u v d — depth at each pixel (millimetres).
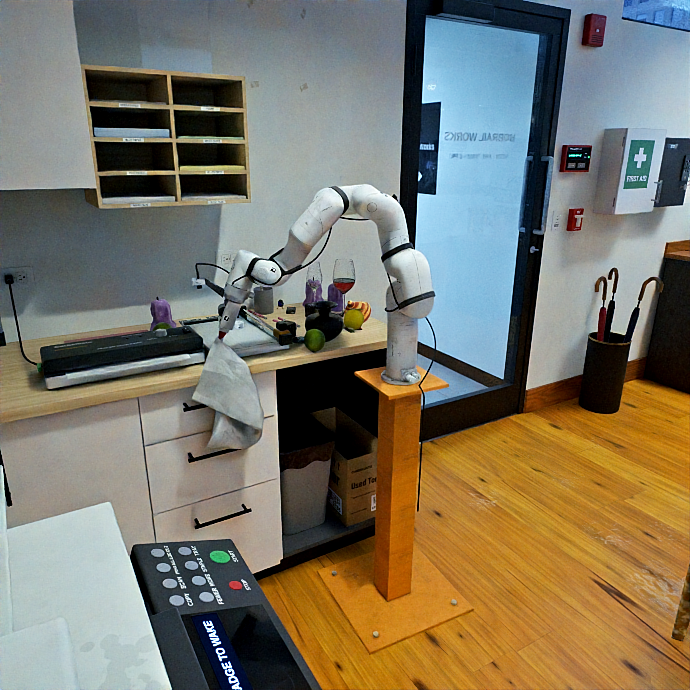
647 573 2156
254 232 2270
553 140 2961
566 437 3189
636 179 3178
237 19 2011
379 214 1537
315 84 2225
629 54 3073
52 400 1481
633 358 3953
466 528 2409
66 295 1983
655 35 3134
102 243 1995
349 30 2233
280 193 2279
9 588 541
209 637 674
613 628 1905
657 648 1829
